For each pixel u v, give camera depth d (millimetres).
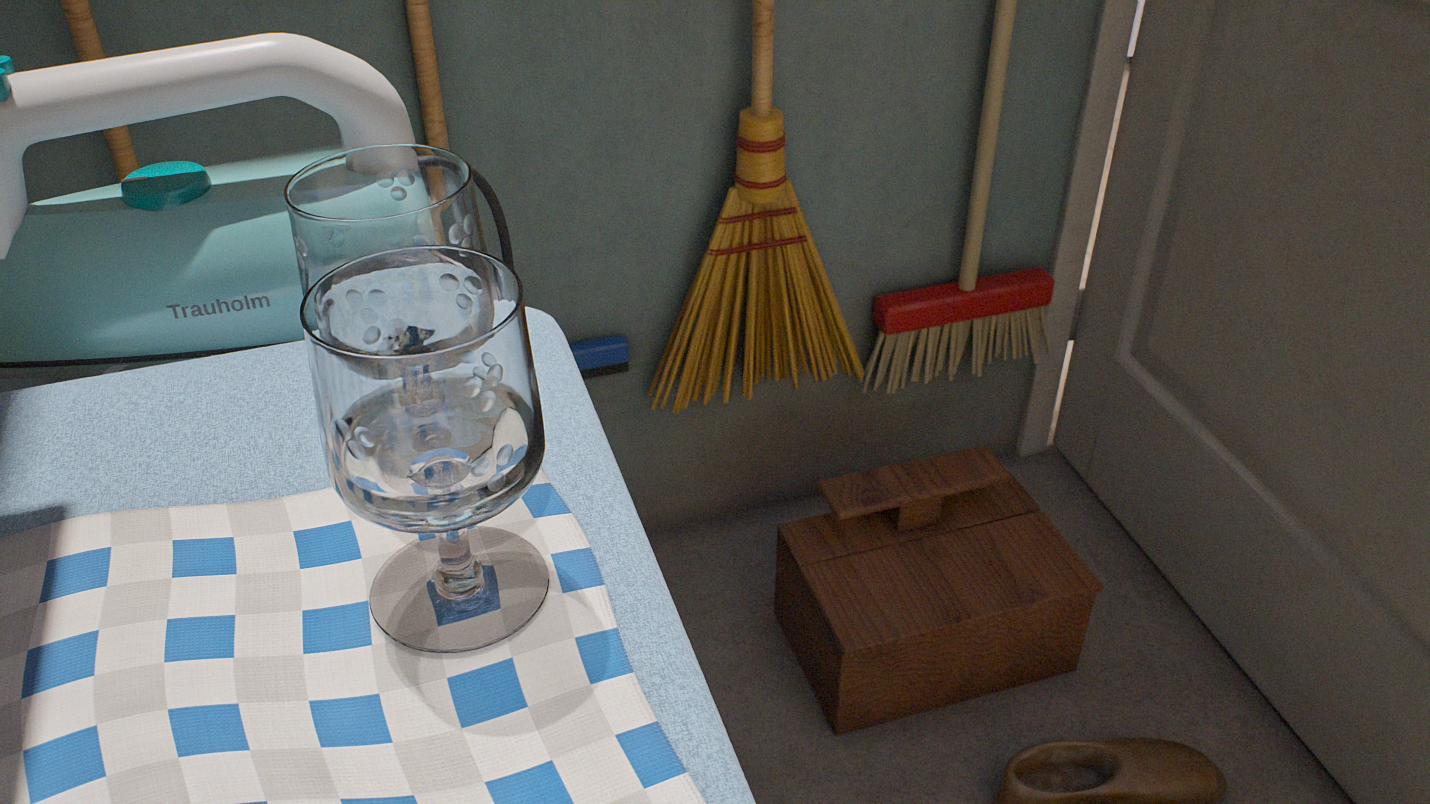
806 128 1464
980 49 1476
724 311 1510
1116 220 1644
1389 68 1160
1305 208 1299
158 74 546
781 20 1374
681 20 1337
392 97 589
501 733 390
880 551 1498
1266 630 1479
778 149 1392
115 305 576
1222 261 1448
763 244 1474
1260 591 1477
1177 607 1639
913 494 1483
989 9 1449
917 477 1508
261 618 432
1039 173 1614
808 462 1788
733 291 1515
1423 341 1175
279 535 467
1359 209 1226
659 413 1647
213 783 376
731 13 1350
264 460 507
